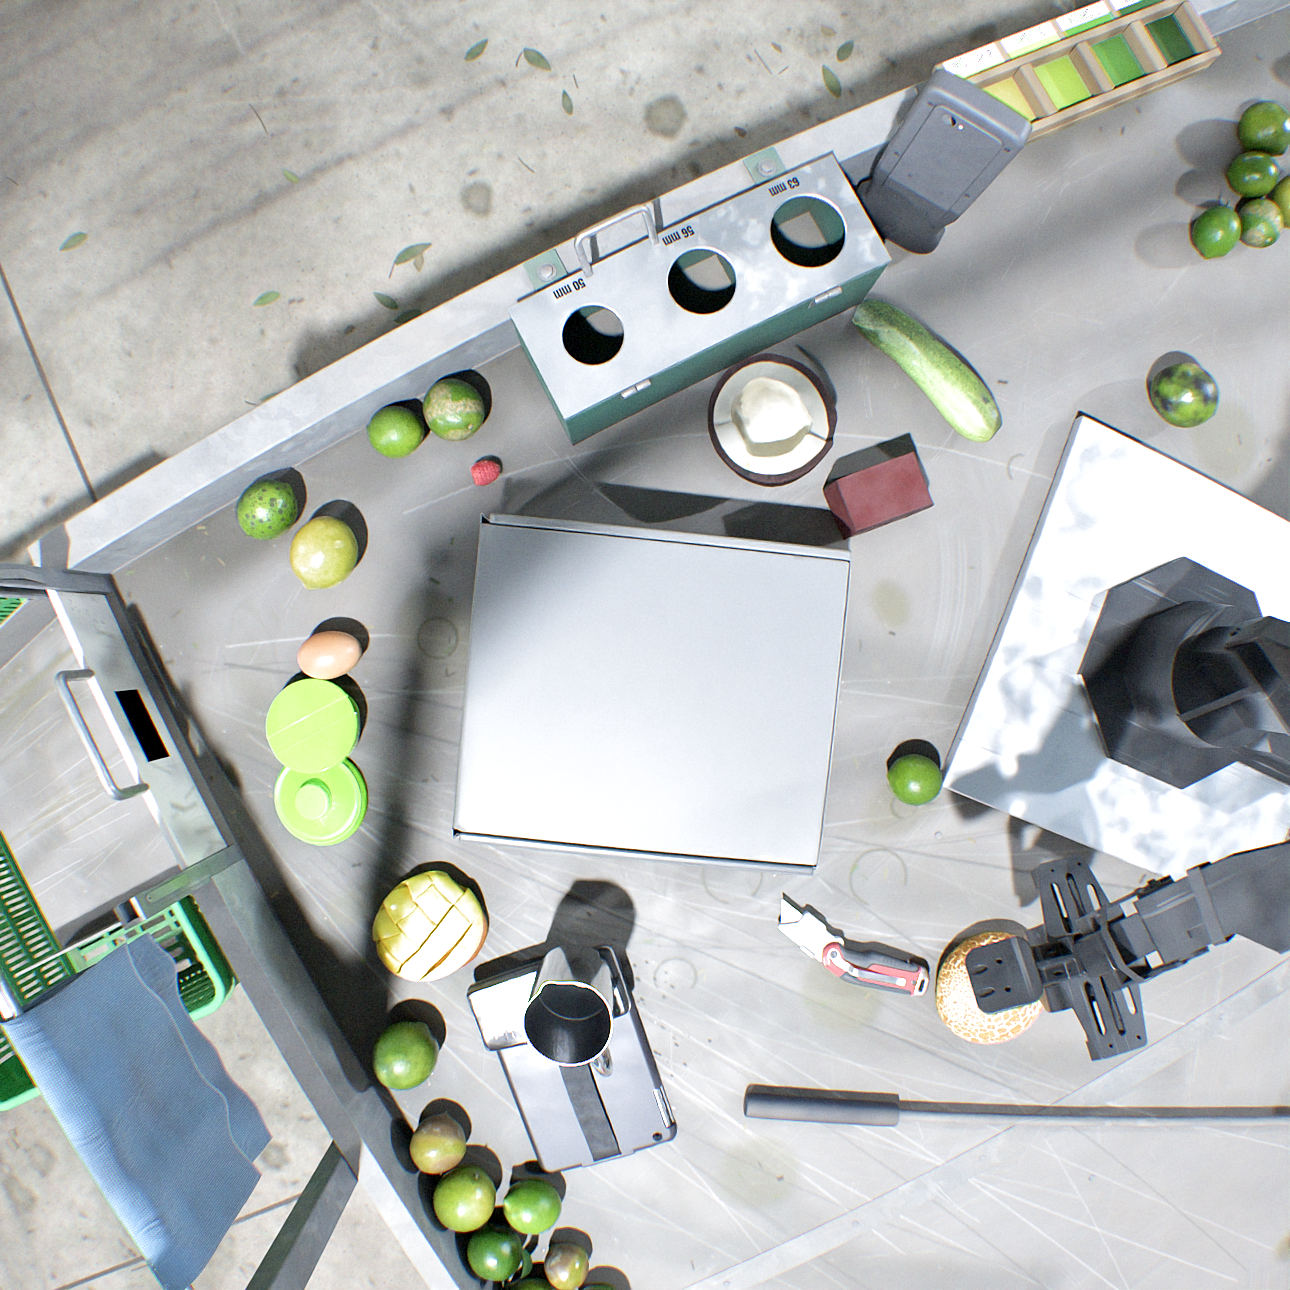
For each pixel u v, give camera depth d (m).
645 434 0.812
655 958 0.827
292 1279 0.604
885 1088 0.833
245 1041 1.543
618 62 1.497
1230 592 0.795
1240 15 0.778
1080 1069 0.834
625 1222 0.835
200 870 0.742
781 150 0.736
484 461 0.797
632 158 1.503
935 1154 0.835
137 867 0.866
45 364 1.504
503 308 0.739
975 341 0.812
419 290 1.507
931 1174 0.835
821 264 0.804
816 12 1.496
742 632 0.734
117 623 0.813
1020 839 0.826
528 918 0.825
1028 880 0.828
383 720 0.818
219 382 1.508
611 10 1.493
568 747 0.737
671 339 0.708
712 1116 0.832
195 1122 0.600
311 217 1.501
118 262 1.499
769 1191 0.835
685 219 0.738
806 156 0.737
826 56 1.499
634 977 0.827
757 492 0.815
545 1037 0.735
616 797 0.739
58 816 0.896
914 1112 0.818
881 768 0.823
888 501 0.764
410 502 0.812
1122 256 0.811
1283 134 0.761
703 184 0.737
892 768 0.800
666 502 0.814
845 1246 0.838
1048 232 0.809
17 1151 1.548
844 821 0.824
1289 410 0.816
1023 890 0.828
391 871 0.822
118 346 1.504
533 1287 0.804
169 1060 0.617
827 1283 0.839
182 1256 0.520
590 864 0.824
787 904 0.816
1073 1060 0.834
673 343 0.708
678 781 0.739
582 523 0.730
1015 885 0.828
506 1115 0.830
